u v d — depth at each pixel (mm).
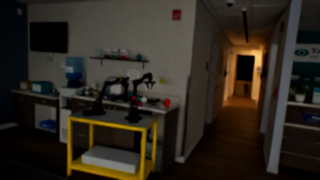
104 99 2918
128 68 3321
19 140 3483
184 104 3016
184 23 2907
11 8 3831
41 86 3728
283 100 2851
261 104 5648
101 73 3535
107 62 3467
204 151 3570
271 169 2990
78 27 3638
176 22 2950
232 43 8633
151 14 3085
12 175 2503
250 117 6178
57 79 3949
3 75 3825
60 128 3488
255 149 3801
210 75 5116
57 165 2787
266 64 5548
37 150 3172
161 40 3062
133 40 3241
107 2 3361
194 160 3215
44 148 3254
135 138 2827
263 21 4160
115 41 3369
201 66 3568
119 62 3376
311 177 2946
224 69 6900
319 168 2872
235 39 7369
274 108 3087
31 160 2870
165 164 2768
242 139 4277
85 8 3542
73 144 3224
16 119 3962
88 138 3093
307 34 4858
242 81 10460
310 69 4898
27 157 2944
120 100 2913
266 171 3020
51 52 3844
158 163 2785
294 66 5016
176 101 3034
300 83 5001
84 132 3113
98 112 2463
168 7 2975
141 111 2906
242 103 8405
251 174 2907
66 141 3462
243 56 12396
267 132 3582
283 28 3132
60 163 2843
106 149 2658
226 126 5112
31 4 4032
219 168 3017
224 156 3425
